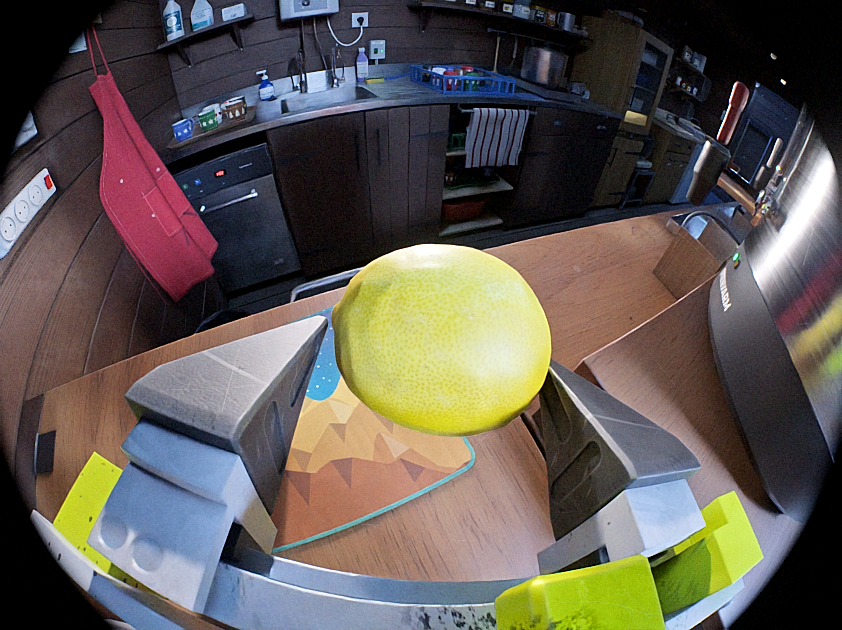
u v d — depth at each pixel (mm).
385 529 190
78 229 392
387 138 1182
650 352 174
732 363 130
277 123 939
